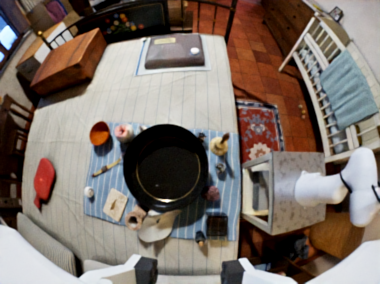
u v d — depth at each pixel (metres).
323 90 0.874
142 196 0.526
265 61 1.534
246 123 1.285
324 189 0.369
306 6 0.740
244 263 0.059
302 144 1.251
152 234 0.473
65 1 0.839
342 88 0.615
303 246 0.905
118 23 0.722
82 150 0.612
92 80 0.731
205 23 1.735
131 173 0.552
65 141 0.623
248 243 1.011
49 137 0.628
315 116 1.352
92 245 0.489
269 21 1.595
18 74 0.820
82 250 0.471
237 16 1.863
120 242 0.507
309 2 0.697
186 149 0.607
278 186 0.546
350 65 0.475
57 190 0.549
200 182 0.553
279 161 0.575
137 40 0.825
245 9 1.998
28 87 1.108
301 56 1.076
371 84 0.541
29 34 0.694
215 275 0.437
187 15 1.049
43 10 0.555
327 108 0.847
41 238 0.368
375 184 0.167
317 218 0.498
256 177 0.880
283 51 1.467
